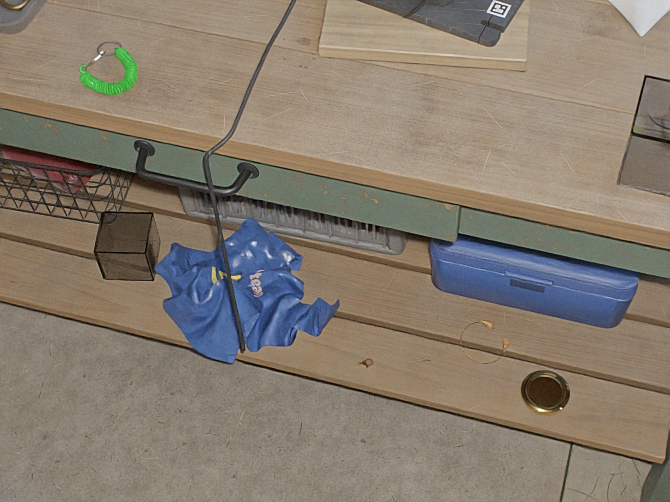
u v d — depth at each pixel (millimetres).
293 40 1232
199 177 1287
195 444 1834
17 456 1832
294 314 1672
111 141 1279
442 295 1705
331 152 1140
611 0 1242
